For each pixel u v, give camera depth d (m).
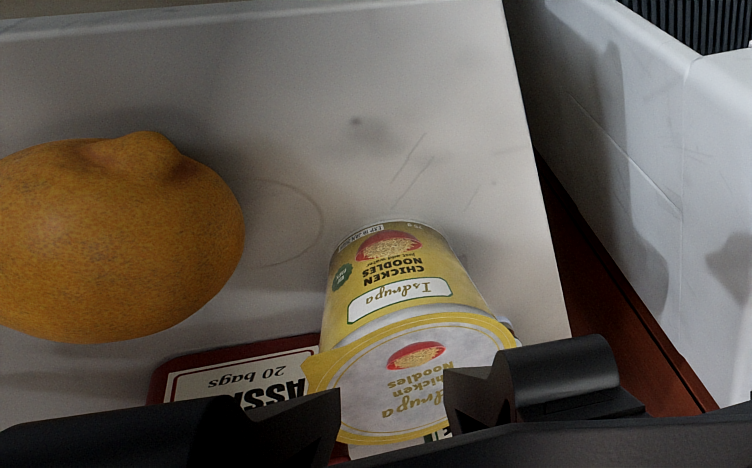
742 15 0.626
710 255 0.376
